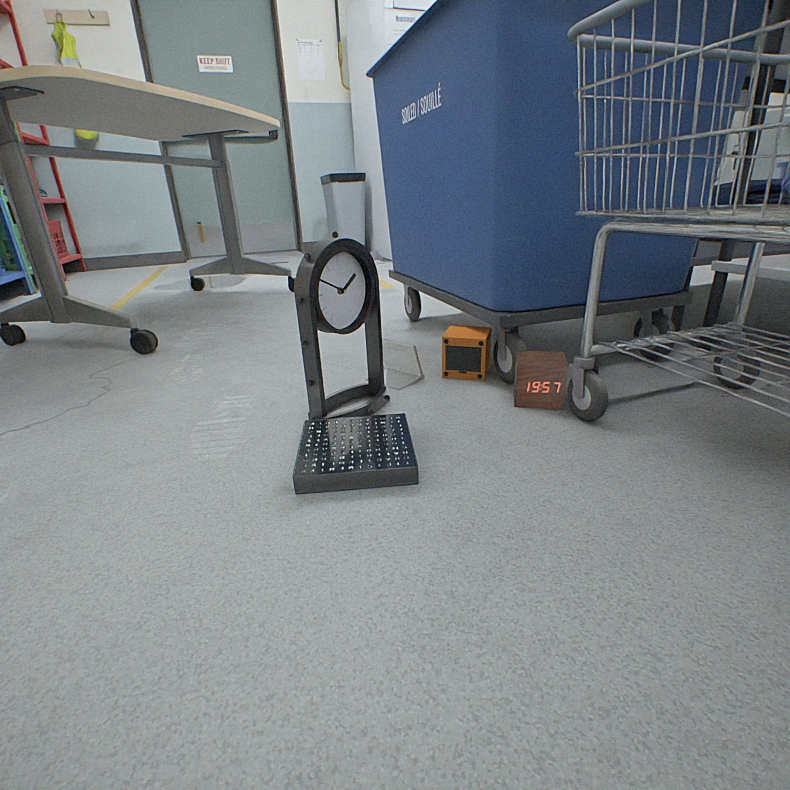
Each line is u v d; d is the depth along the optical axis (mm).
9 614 506
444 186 1100
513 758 358
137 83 1262
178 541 613
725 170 3844
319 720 392
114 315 1393
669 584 513
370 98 3101
